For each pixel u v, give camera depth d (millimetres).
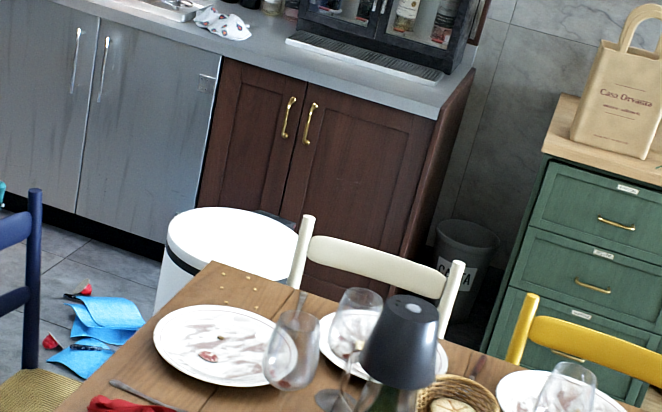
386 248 3440
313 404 1827
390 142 3322
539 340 2196
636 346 2152
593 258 3210
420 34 3726
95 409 1651
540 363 3377
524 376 2037
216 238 2486
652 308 3209
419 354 1410
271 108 3404
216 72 3411
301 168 3435
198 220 2560
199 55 3409
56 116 3643
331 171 3415
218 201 3577
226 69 3397
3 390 2166
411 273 2287
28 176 3759
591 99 3124
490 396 1866
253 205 3542
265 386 1846
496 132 3843
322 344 1976
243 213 2660
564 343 2189
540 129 3793
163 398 1749
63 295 3421
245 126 3453
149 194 3638
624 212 3136
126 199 3672
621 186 3107
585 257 3216
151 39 3440
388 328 1411
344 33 3614
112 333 3281
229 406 1768
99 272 3628
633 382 3301
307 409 1809
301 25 3651
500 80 3776
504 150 3857
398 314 1405
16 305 2156
